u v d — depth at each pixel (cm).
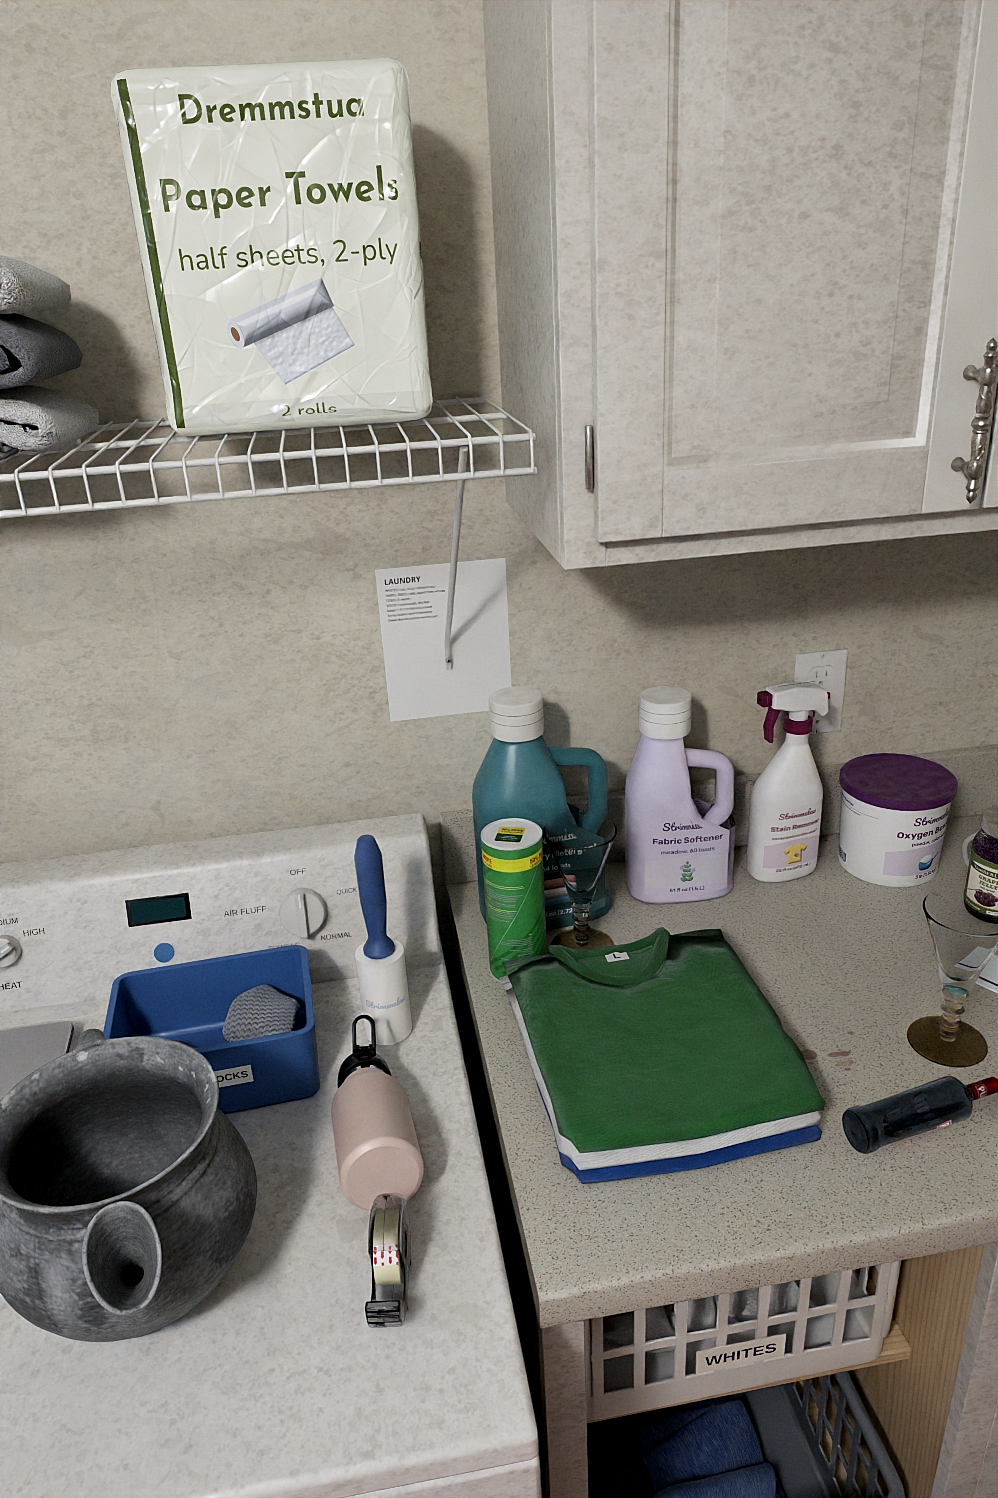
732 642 131.3
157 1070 82.7
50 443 87.6
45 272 93.3
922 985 113.6
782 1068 94.9
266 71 82.3
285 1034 97.7
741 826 140.6
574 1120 90.3
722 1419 142.2
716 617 129.6
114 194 100.7
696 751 125.5
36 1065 105.6
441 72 101.0
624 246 79.8
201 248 86.7
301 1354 77.7
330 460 114.3
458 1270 83.6
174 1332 79.9
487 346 112.1
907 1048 104.8
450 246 107.4
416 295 90.4
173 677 121.5
